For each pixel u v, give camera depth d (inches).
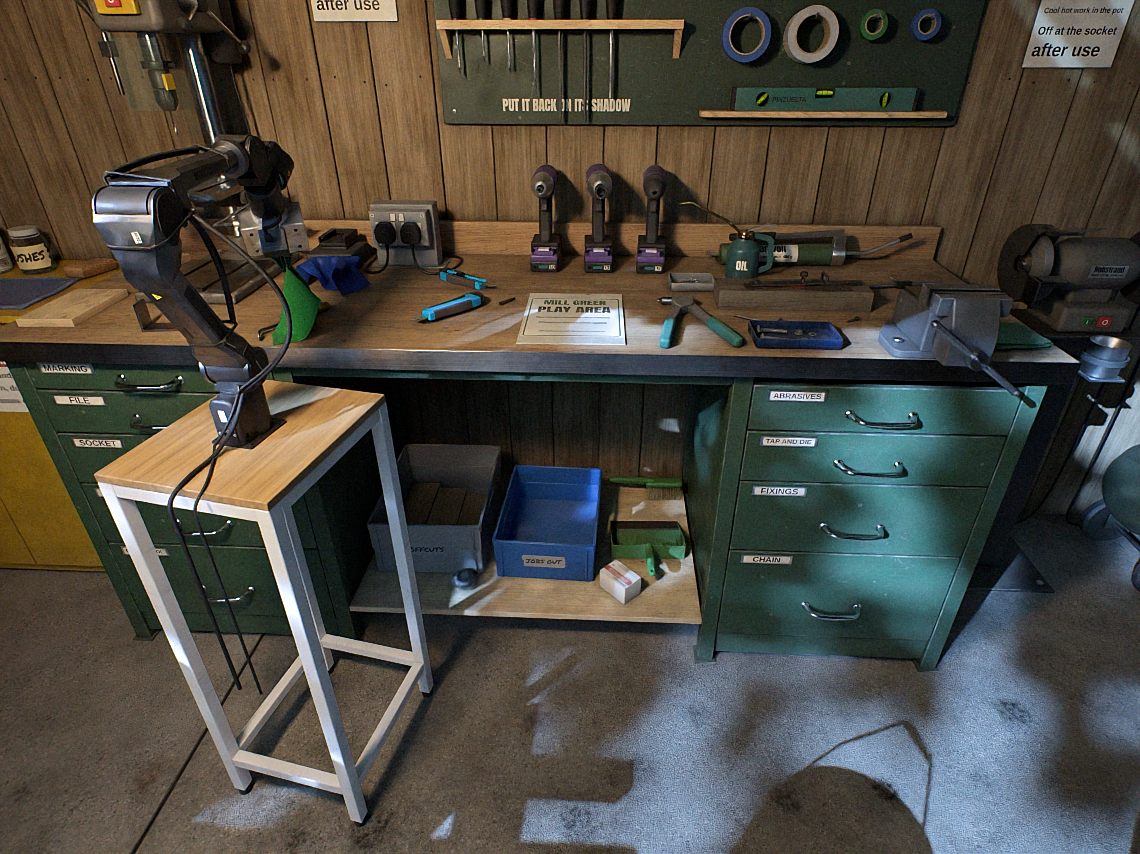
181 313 36.47
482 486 85.49
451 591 69.98
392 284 65.28
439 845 53.44
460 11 61.82
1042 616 74.55
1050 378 49.96
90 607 75.93
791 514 59.18
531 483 82.51
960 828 54.54
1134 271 61.80
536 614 67.39
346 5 63.67
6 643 71.41
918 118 65.56
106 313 58.46
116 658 69.66
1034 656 69.72
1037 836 53.98
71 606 76.07
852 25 61.92
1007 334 53.06
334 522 64.03
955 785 57.68
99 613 75.13
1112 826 54.66
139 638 71.78
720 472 57.95
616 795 56.96
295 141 70.40
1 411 67.84
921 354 49.72
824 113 64.24
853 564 61.72
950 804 56.25
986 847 53.26
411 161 70.84
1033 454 73.05
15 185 74.27
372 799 56.69
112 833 54.29
